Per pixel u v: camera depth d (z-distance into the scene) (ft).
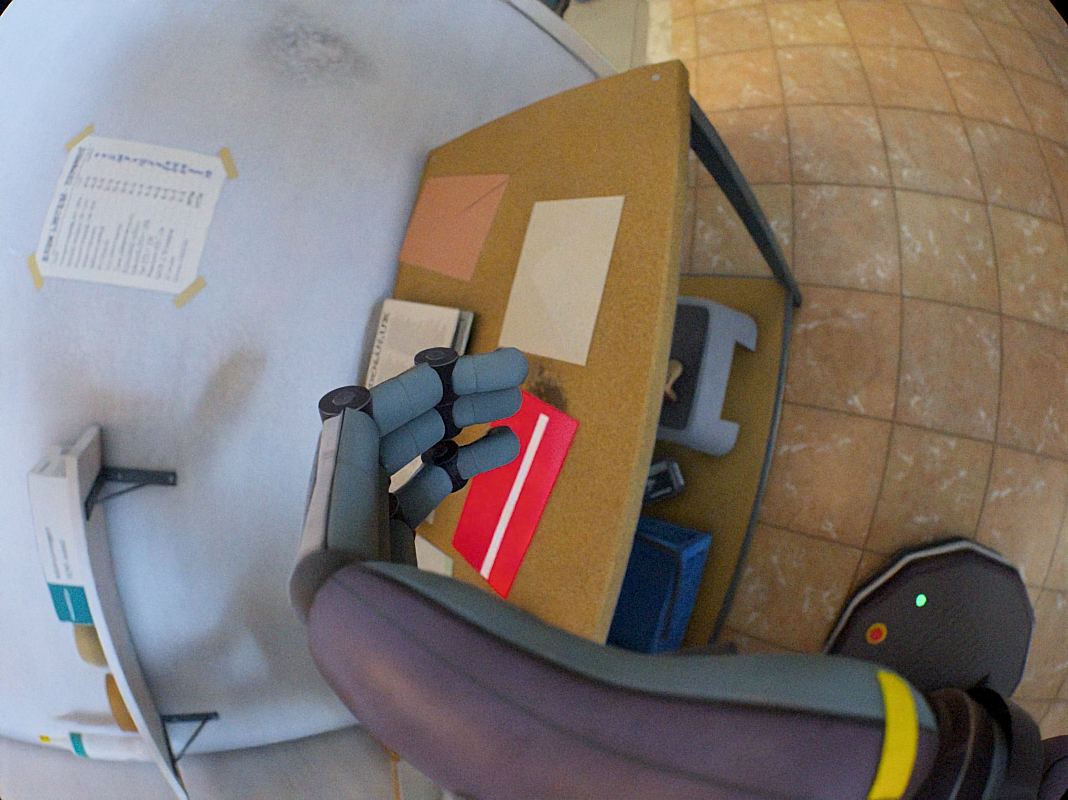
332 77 1.650
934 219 2.221
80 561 0.795
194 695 1.500
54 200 0.747
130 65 0.771
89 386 1.121
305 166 1.725
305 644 2.102
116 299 1.170
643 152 1.203
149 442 1.396
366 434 0.316
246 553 1.820
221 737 1.585
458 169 1.926
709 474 3.241
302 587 0.187
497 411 0.479
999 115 1.263
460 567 1.650
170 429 1.477
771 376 2.943
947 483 2.178
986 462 1.905
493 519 1.530
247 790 1.346
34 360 0.850
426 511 0.449
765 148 3.406
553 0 5.579
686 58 3.986
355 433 0.306
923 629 1.631
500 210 1.661
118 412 1.257
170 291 1.376
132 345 1.276
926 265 2.345
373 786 1.829
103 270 1.081
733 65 3.546
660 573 3.407
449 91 2.199
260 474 1.860
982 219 1.817
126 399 1.285
